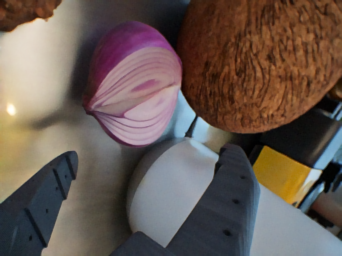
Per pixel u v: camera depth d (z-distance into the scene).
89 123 0.179
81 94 0.164
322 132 0.270
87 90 0.129
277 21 0.102
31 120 0.153
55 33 0.136
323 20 0.099
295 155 0.292
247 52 0.112
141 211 0.203
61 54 0.143
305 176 0.292
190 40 0.138
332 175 0.351
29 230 0.063
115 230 0.273
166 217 0.177
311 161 0.282
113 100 0.135
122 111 0.139
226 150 0.068
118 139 0.139
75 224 0.228
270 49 0.107
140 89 0.138
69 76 0.153
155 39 0.114
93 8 0.141
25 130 0.154
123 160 0.221
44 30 0.132
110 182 0.226
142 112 0.144
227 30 0.115
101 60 0.118
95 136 0.189
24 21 0.070
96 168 0.207
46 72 0.143
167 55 0.124
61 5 0.130
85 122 0.177
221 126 0.153
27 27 0.127
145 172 0.208
